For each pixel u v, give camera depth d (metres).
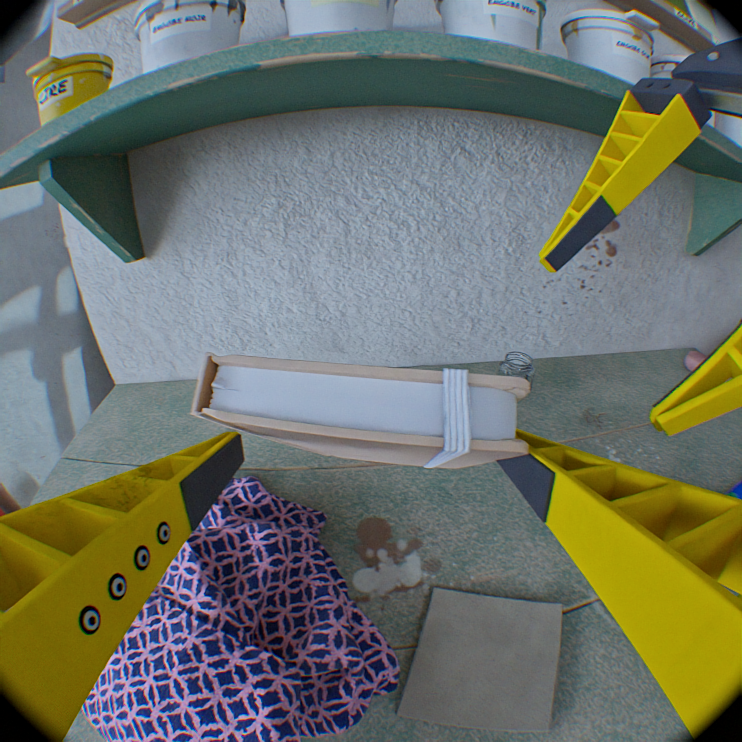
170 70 0.157
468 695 0.150
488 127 0.356
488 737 0.123
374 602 0.230
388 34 0.161
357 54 0.170
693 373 0.052
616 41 0.174
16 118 0.731
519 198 0.407
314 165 0.377
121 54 0.246
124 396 0.483
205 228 0.406
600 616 0.186
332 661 0.161
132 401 0.471
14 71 0.559
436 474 0.347
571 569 0.231
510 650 0.175
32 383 1.161
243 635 0.165
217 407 0.079
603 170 0.107
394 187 0.398
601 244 0.441
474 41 0.162
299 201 0.401
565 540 0.053
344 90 0.257
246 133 0.346
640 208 0.406
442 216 0.421
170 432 0.410
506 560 0.252
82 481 0.320
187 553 0.204
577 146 0.362
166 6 0.143
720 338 0.553
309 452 0.382
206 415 0.078
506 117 0.347
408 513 0.307
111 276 0.423
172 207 0.385
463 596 0.220
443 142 0.368
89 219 0.288
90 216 0.284
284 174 0.380
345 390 0.077
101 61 0.186
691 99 0.062
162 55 0.178
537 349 0.538
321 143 0.363
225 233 0.413
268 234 0.420
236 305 0.469
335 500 0.323
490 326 0.511
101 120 0.169
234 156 0.360
